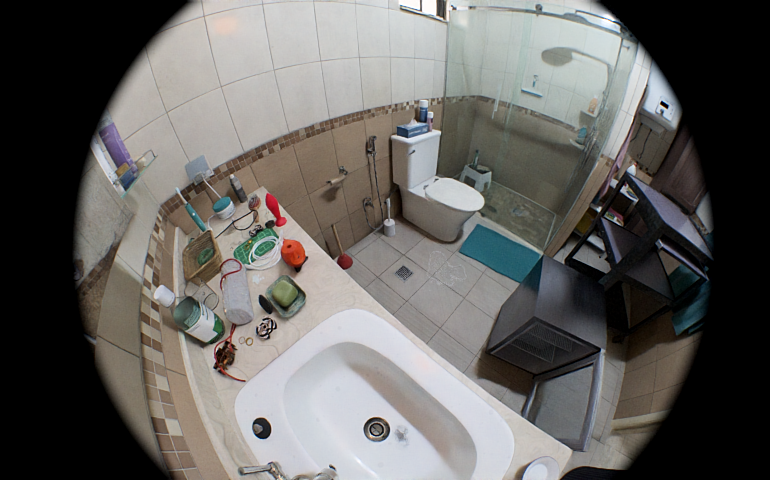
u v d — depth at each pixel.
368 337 0.418
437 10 0.954
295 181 1.064
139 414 0.100
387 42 0.888
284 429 0.278
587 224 1.593
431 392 0.338
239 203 0.832
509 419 0.297
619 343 0.992
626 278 0.693
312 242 0.638
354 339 0.415
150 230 0.409
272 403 0.311
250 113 0.676
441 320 1.320
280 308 0.474
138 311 0.227
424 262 1.650
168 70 0.300
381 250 1.745
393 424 0.393
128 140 0.311
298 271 0.558
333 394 0.438
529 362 1.021
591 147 0.877
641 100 0.508
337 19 0.626
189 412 0.206
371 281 1.542
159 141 0.426
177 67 0.321
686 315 0.429
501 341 0.949
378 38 0.836
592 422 0.374
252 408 0.296
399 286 1.509
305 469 0.229
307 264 0.579
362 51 0.840
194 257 0.607
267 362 0.387
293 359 0.379
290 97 0.765
